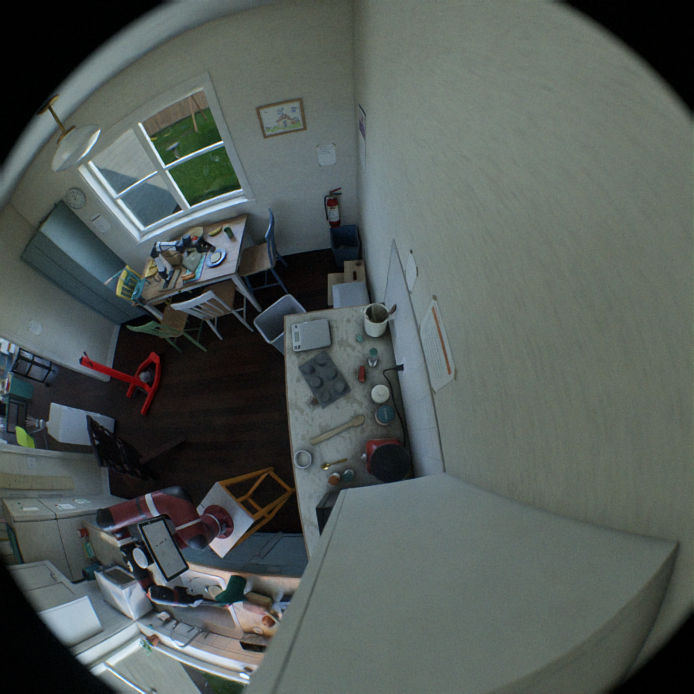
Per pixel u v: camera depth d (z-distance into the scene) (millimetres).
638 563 56
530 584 109
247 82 773
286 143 1371
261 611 764
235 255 1757
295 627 107
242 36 404
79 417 1416
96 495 1443
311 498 1088
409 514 365
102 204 1083
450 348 545
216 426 2056
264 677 51
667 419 82
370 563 214
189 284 1681
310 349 1327
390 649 82
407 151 529
